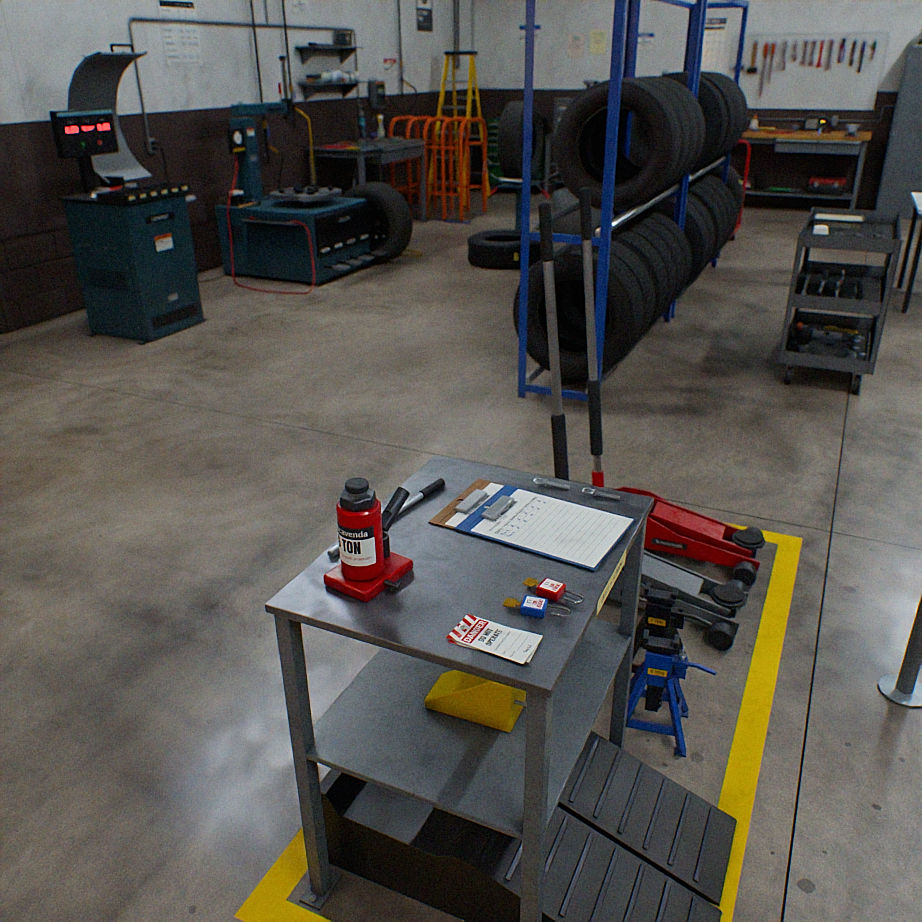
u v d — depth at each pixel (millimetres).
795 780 2151
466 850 1745
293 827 2029
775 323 5855
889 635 2687
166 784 2152
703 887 1850
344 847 1883
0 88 5407
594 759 2043
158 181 6752
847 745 2259
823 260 7663
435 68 10547
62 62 5779
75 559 3130
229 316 6105
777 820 2038
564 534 1717
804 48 9699
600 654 1942
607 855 1836
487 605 1507
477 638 1414
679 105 4696
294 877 1904
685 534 3043
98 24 5985
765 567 3051
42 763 2219
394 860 1823
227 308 6304
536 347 4636
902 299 6412
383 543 1591
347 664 2576
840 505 3470
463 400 4568
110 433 4192
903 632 2701
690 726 2327
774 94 10048
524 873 1528
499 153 7667
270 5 7582
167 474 3771
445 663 1380
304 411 4439
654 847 1893
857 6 9369
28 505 3515
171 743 2282
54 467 3844
